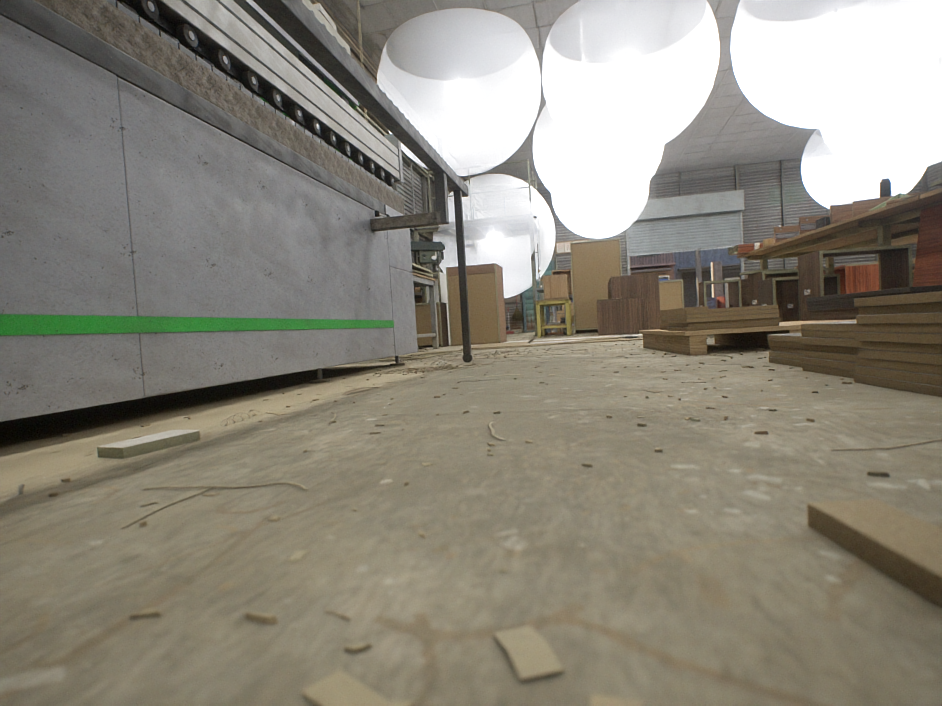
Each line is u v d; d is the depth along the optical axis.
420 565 0.388
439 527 0.461
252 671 0.274
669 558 0.374
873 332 1.130
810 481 0.524
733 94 10.460
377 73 7.953
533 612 0.314
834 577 0.333
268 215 1.696
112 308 1.123
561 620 0.304
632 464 0.626
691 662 0.260
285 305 1.765
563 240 16.566
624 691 0.242
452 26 7.021
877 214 3.258
